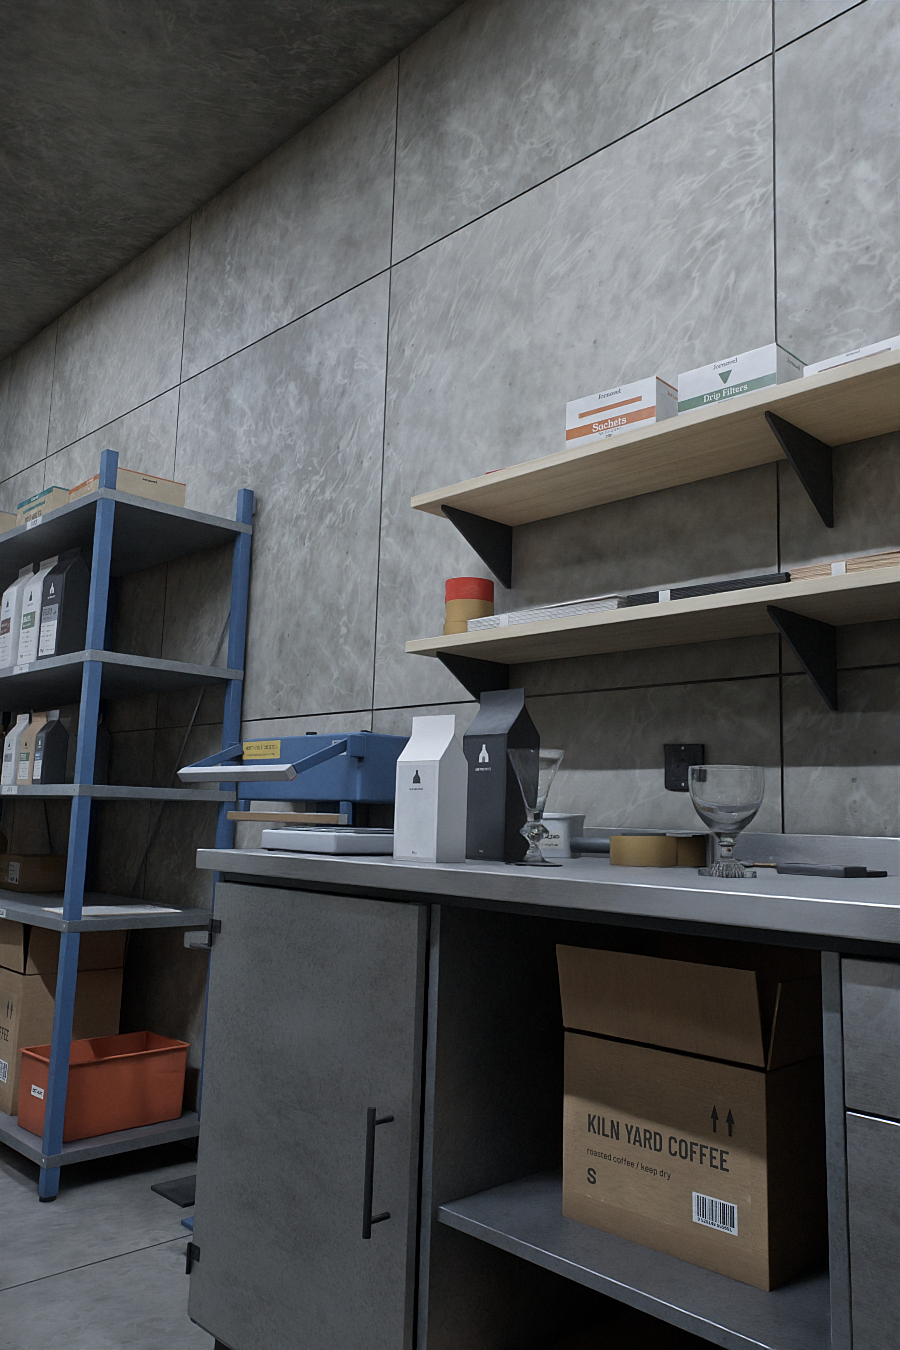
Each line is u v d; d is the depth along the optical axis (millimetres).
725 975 1252
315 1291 1526
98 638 2766
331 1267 1508
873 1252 969
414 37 2844
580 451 1897
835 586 1508
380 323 2817
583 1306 1610
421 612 2549
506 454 2400
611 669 2103
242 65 2971
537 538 2296
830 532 1796
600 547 2163
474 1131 1479
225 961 1803
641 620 1766
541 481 2034
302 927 1656
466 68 2680
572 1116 1403
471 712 2380
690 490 2017
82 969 3054
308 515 2955
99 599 2777
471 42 2678
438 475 2565
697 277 2068
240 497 3137
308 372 3044
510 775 1705
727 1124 1248
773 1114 1229
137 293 3966
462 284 2588
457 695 2420
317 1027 1598
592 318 2258
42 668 2958
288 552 3006
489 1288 1474
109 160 3422
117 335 4054
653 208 2172
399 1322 1396
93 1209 2520
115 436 3956
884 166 1809
